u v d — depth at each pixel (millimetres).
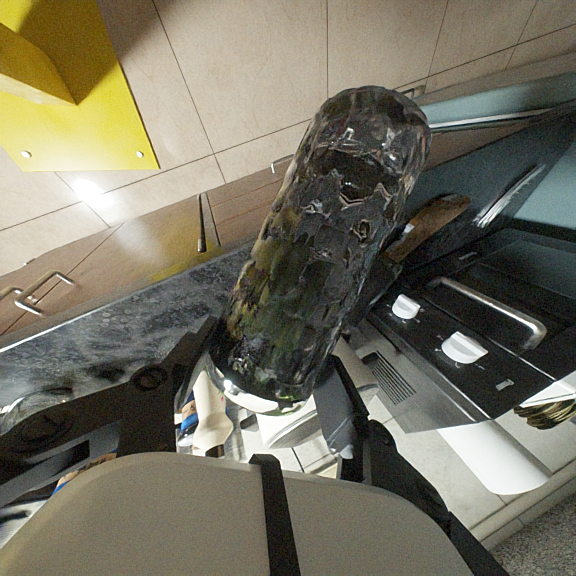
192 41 555
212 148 737
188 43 555
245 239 226
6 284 478
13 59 368
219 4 531
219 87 636
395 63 775
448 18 742
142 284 209
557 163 373
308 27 622
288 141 817
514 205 384
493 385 222
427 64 820
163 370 60
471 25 785
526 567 272
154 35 526
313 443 494
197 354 69
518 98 382
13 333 203
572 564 248
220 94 648
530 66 549
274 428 239
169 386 55
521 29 867
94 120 578
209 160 758
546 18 876
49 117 544
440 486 389
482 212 356
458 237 386
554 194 392
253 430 326
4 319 304
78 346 218
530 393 209
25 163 583
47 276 319
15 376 213
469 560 51
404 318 316
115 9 480
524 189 357
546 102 356
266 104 710
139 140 641
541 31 906
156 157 694
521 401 207
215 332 92
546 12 859
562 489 350
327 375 103
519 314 234
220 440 271
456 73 889
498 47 882
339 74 731
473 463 299
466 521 352
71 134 579
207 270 215
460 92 531
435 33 758
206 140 714
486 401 214
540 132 269
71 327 199
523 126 261
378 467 58
